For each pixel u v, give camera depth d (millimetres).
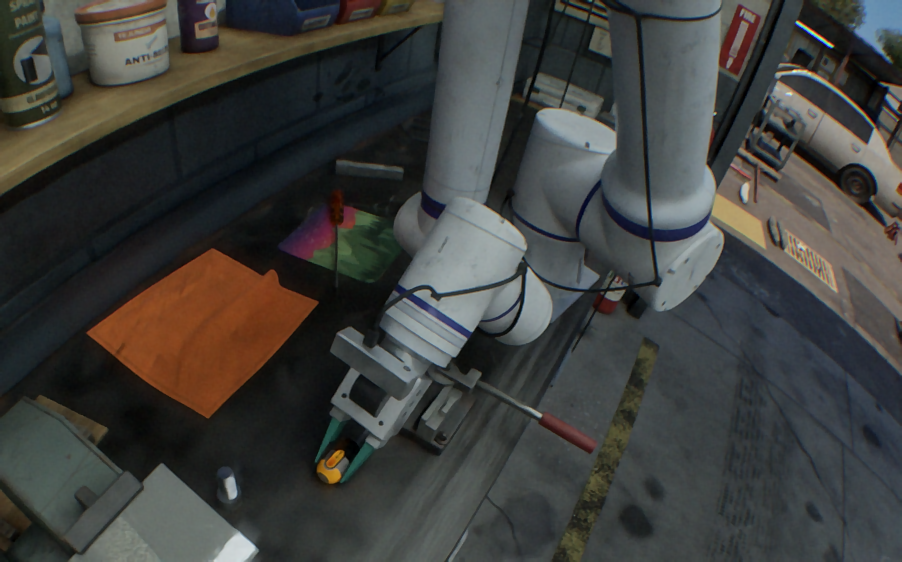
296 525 630
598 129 642
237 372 736
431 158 540
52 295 684
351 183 1007
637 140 434
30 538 394
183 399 709
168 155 724
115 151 638
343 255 876
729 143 1360
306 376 739
